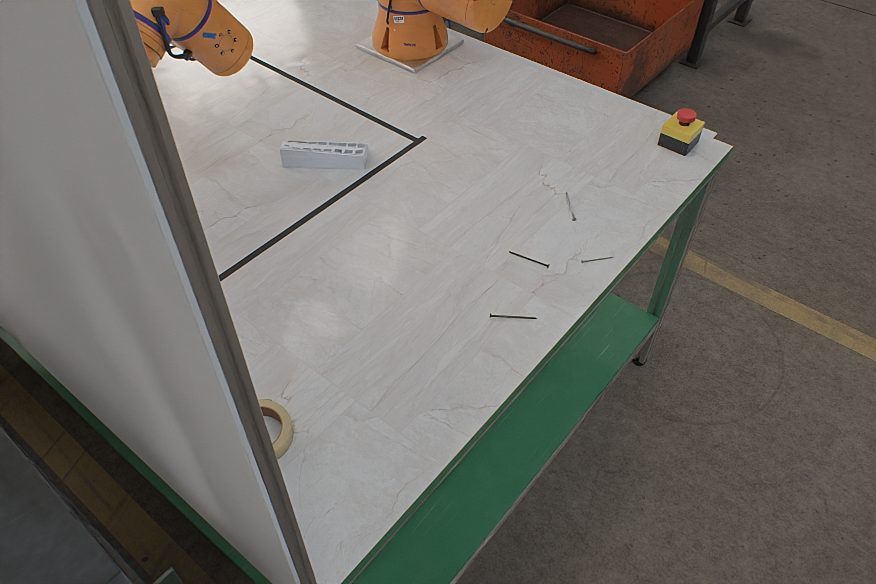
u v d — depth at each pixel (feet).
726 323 7.378
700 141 5.208
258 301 4.126
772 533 5.838
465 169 4.977
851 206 8.654
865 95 10.347
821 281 7.792
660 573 5.613
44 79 1.263
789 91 10.418
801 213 8.564
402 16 5.707
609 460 6.293
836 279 7.813
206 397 1.858
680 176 4.926
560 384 5.920
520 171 4.962
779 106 10.148
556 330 3.980
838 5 12.298
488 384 3.729
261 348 3.890
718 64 10.940
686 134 4.970
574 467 6.246
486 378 3.755
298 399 3.663
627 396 6.757
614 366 6.047
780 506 5.999
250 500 2.278
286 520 2.362
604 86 9.249
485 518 5.118
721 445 6.397
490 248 4.432
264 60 5.991
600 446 6.389
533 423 5.662
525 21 9.466
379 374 3.772
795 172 9.109
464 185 4.856
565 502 6.021
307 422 3.569
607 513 5.955
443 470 3.405
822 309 7.512
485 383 3.733
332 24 6.426
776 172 9.108
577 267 4.319
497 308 4.092
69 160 1.441
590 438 6.445
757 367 6.992
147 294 1.647
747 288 7.716
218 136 5.243
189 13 3.650
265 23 6.437
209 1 3.746
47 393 6.772
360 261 4.352
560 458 6.306
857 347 7.162
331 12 6.585
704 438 6.446
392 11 5.708
